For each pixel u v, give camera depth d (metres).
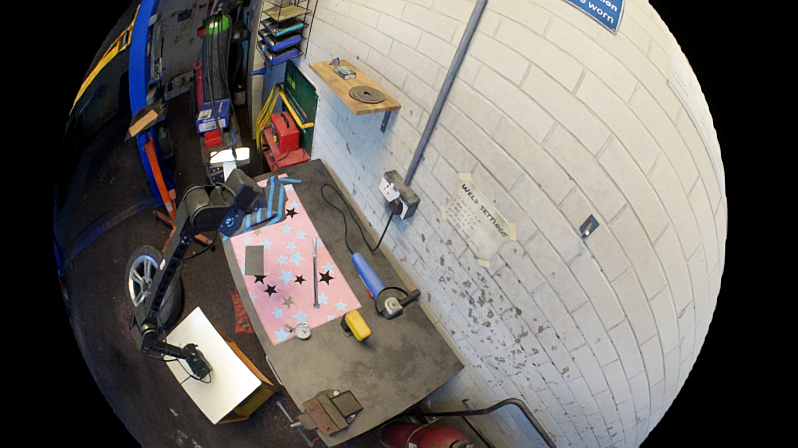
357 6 0.810
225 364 0.850
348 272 1.071
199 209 0.393
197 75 1.931
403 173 0.942
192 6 2.116
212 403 0.702
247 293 0.899
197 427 0.912
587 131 0.406
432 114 0.717
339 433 0.673
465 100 0.637
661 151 0.256
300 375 0.778
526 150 0.549
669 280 0.271
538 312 0.635
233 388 0.796
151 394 0.848
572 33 0.326
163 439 0.562
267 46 1.305
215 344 0.887
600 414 0.416
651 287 0.324
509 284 0.703
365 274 1.033
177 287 1.372
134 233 1.585
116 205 1.602
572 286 0.530
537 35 0.399
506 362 0.779
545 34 0.382
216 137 1.718
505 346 0.769
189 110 2.610
